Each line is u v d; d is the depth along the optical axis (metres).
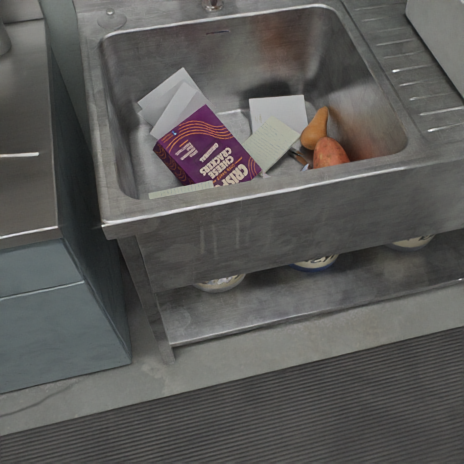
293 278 1.538
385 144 1.004
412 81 0.998
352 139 1.151
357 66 1.063
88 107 0.945
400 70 1.020
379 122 1.012
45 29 1.074
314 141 1.219
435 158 0.883
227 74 1.234
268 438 1.471
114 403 1.526
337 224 1.003
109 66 1.115
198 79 1.226
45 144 0.895
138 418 1.498
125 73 1.161
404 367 1.588
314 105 1.344
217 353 1.613
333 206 0.937
